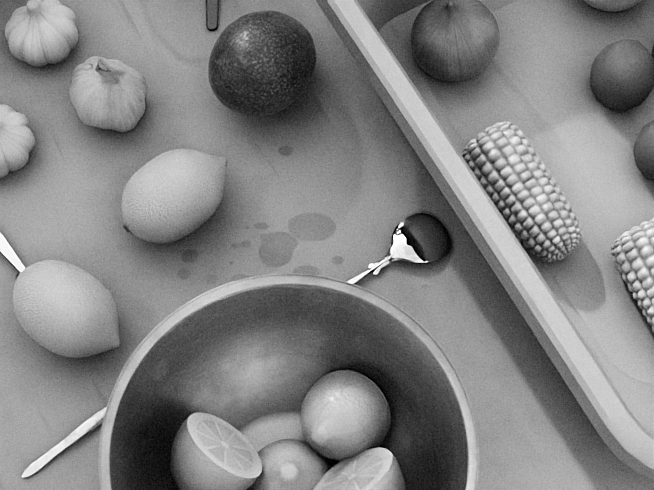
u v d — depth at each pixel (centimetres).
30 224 85.2
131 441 72.4
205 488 72.1
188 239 85.0
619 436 67.1
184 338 73.7
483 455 79.5
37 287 77.4
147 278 83.8
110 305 78.8
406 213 86.2
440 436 73.7
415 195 86.8
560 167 87.3
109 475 68.1
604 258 84.6
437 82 89.9
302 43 84.3
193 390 76.9
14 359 81.3
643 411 80.5
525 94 89.6
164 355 73.1
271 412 79.8
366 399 75.2
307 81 85.8
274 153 87.8
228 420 78.9
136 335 82.2
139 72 86.8
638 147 85.5
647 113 89.3
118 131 88.2
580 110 89.2
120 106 84.8
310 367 78.7
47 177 86.7
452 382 70.7
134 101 85.3
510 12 92.5
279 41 82.8
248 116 88.9
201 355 76.1
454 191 72.9
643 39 91.9
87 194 86.2
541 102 89.4
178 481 73.1
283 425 79.8
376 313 73.1
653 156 84.3
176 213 80.6
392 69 75.8
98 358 81.5
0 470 78.3
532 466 79.3
